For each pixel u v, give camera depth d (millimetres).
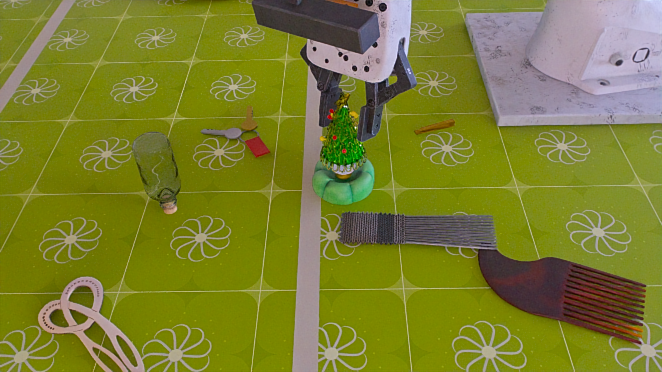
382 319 580
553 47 823
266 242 655
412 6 1034
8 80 899
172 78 892
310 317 584
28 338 575
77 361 556
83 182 732
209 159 757
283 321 582
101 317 584
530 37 917
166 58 933
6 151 779
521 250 638
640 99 796
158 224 678
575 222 665
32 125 817
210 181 728
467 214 678
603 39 778
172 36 981
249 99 848
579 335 562
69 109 842
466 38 953
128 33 992
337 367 545
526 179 716
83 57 941
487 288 603
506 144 764
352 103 835
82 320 588
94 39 980
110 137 794
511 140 769
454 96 841
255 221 678
